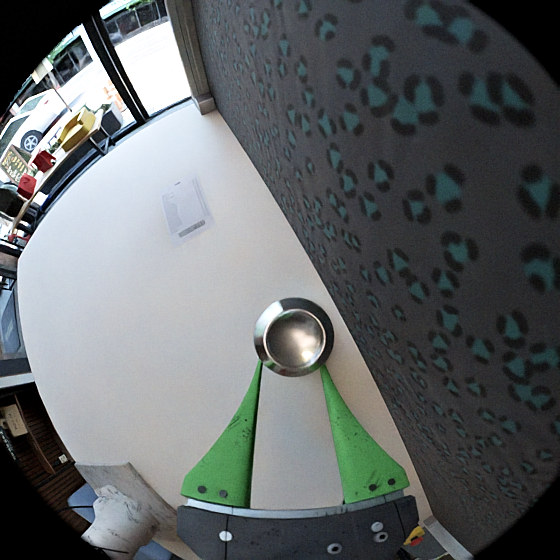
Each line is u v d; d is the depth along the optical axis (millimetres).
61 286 232
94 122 688
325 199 149
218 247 270
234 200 283
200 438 224
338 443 94
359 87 57
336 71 59
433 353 104
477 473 63
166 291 255
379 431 246
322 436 240
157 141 293
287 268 273
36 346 196
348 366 259
